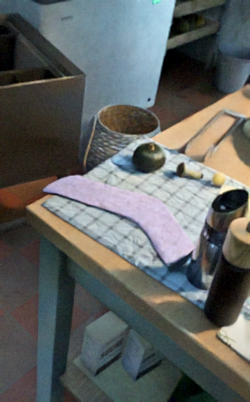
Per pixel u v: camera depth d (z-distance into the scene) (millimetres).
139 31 2311
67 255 865
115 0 2052
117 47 2243
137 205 838
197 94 3105
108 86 2358
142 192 883
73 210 820
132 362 1189
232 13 3235
